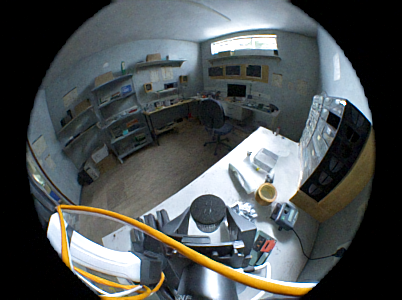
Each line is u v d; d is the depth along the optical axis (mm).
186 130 2641
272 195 364
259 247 200
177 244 51
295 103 1207
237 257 57
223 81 2240
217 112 1252
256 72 1377
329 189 143
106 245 181
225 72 1908
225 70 1872
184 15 502
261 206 354
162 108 1834
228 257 58
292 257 120
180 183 1362
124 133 1650
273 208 331
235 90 1814
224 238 277
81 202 853
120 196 1153
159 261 120
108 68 917
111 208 964
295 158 544
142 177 1464
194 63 2168
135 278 51
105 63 791
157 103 1962
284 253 155
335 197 104
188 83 2438
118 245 208
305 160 397
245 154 631
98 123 1231
